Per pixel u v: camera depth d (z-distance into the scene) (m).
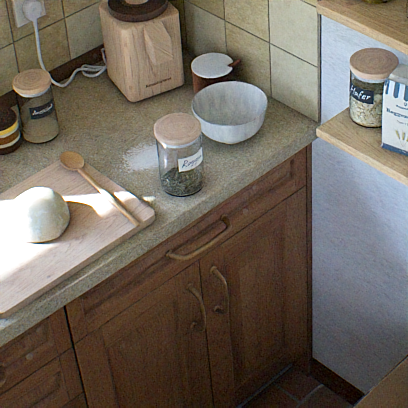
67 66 2.497
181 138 2.034
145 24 2.307
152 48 2.292
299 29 2.233
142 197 2.113
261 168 2.217
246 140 2.272
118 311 2.077
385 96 1.882
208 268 2.258
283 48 2.301
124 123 2.333
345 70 2.190
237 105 2.329
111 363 2.136
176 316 2.242
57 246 1.962
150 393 2.274
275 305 2.534
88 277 1.926
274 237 2.420
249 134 2.216
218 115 2.319
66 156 2.191
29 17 2.323
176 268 2.170
